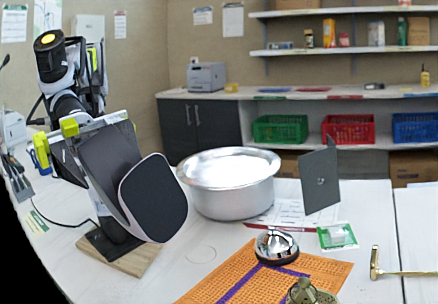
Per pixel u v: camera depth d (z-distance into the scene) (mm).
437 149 2790
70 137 215
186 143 2338
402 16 2709
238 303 346
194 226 549
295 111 2755
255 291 384
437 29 2719
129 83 2085
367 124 2401
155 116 2441
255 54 2430
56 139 178
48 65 200
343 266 474
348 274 454
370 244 549
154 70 2474
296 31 2713
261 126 2402
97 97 441
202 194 566
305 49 2430
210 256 457
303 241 552
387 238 568
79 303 144
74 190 519
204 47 2716
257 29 2708
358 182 838
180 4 2681
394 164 2432
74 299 140
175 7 2683
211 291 359
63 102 226
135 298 270
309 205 656
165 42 2669
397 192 773
